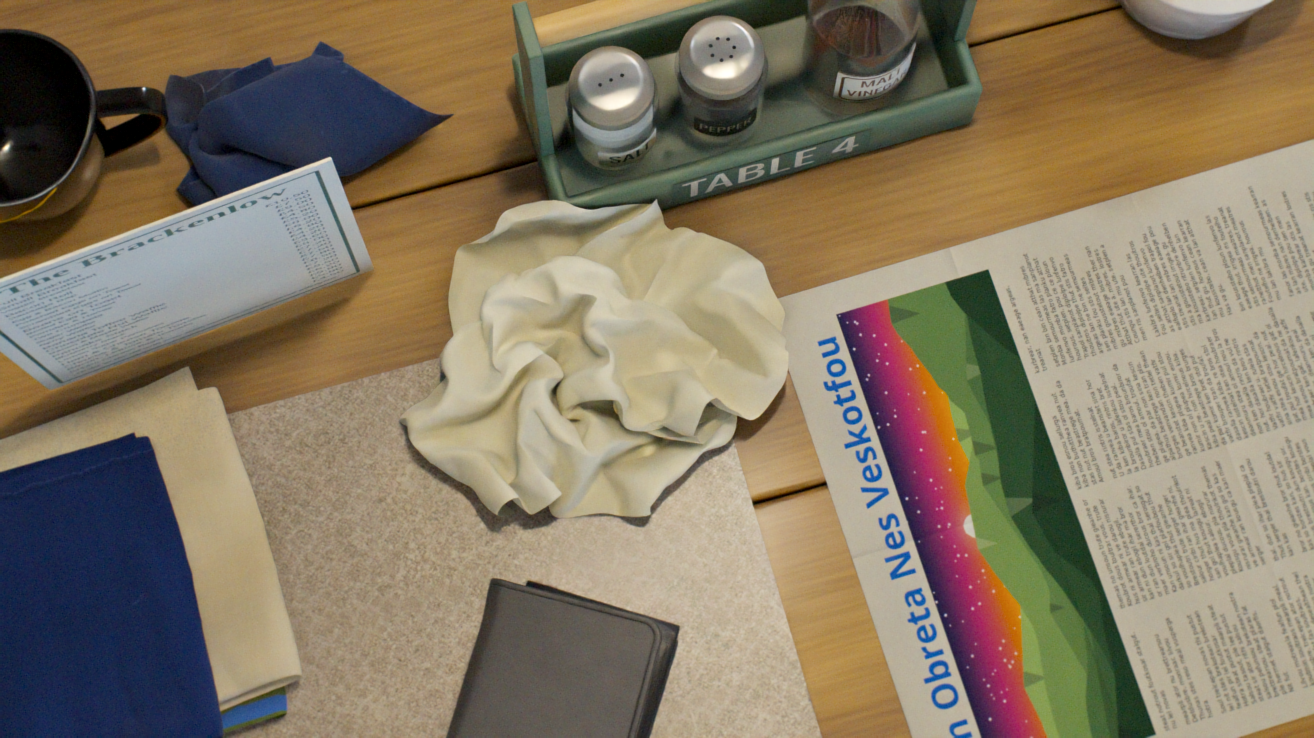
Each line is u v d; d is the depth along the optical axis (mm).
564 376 1194
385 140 1221
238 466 1188
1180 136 1243
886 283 1224
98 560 1177
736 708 1170
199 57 1256
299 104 1217
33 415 1209
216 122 1220
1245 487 1197
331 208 1084
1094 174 1238
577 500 1190
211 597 1175
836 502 1196
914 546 1190
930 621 1181
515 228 1211
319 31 1260
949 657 1177
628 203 1207
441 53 1256
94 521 1182
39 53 1198
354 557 1189
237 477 1186
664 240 1217
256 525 1181
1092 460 1201
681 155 1236
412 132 1224
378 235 1232
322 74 1221
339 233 1129
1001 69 1253
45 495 1185
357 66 1255
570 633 1158
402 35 1259
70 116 1232
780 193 1236
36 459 1194
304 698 1172
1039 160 1240
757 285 1217
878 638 1179
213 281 1125
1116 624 1180
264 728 1169
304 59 1233
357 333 1219
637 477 1182
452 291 1217
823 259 1228
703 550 1190
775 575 1187
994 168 1239
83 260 1016
